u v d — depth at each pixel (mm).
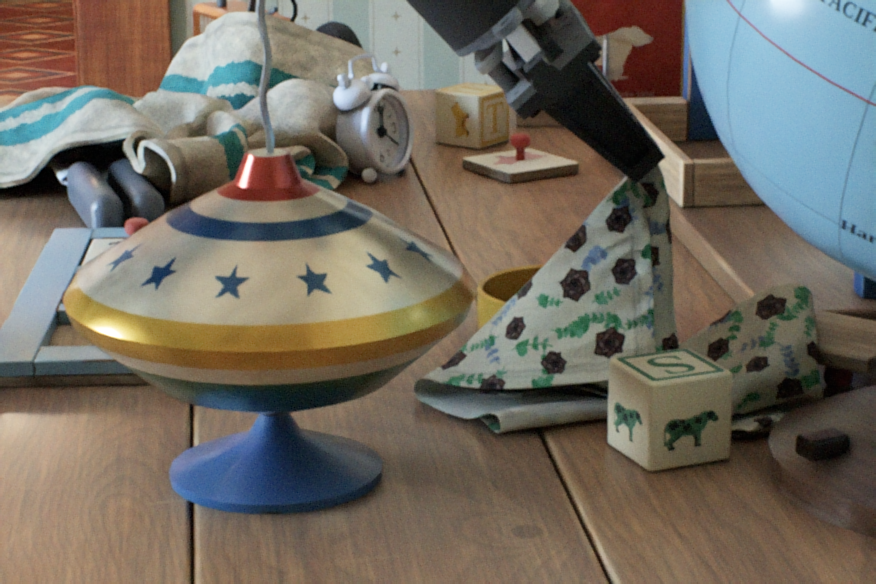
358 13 2667
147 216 1267
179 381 822
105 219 1260
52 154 1363
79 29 2613
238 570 801
